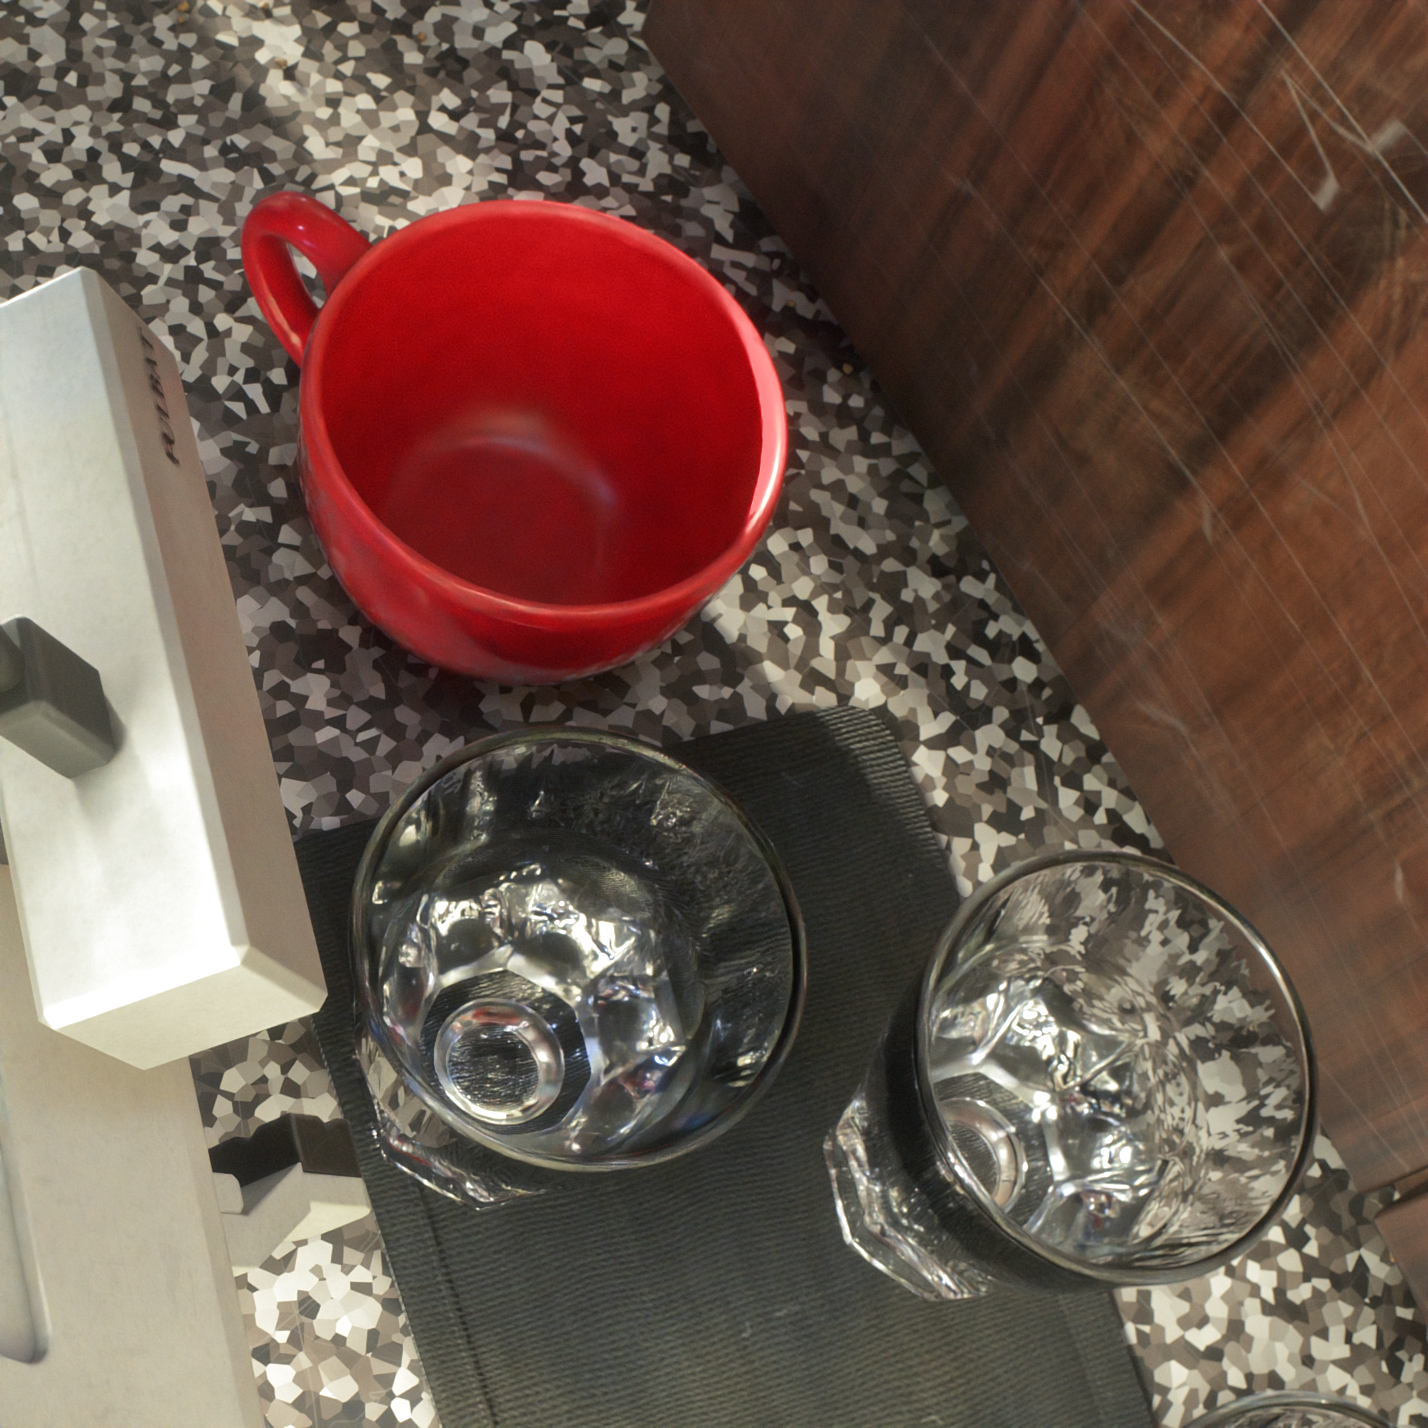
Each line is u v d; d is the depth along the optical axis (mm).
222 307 525
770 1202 464
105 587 252
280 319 491
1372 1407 459
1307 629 405
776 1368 454
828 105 478
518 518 504
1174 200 388
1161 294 404
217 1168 352
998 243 444
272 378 519
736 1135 468
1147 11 371
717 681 502
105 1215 292
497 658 452
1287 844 437
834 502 517
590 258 470
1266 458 396
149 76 544
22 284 524
